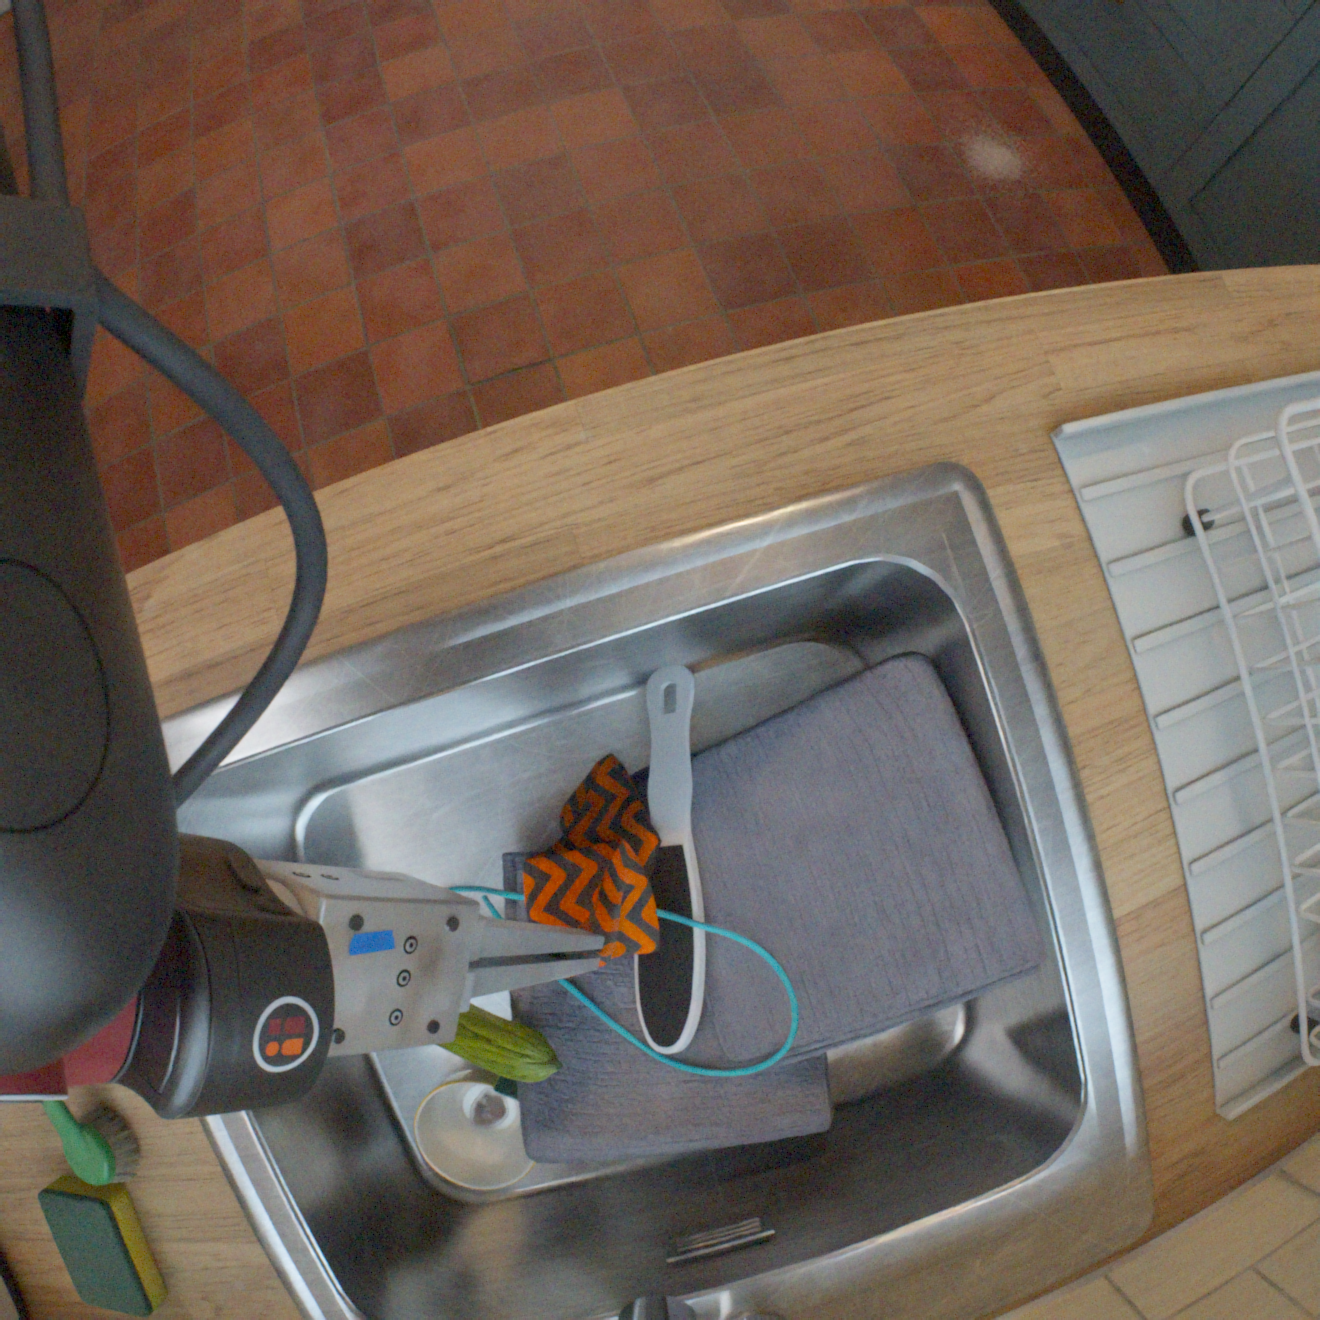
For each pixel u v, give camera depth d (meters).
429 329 1.381
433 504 0.439
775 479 0.439
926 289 1.383
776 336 1.378
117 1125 0.420
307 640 0.163
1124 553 0.433
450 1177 0.526
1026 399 0.442
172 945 0.188
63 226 0.090
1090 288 0.446
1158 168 1.197
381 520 0.439
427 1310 0.443
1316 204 0.875
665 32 1.422
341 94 1.417
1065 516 0.438
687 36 1.420
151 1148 0.419
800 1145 0.550
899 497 0.435
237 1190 0.414
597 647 0.444
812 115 1.407
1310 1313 0.269
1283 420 0.308
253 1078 0.199
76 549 0.096
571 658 0.450
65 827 0.088
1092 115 1.356
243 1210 0.414
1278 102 0.821
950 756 0.457
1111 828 0.428
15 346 0.085
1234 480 0.358
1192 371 0.443
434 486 0.439
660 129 1.405
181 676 0.435
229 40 1.435
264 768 0.465
